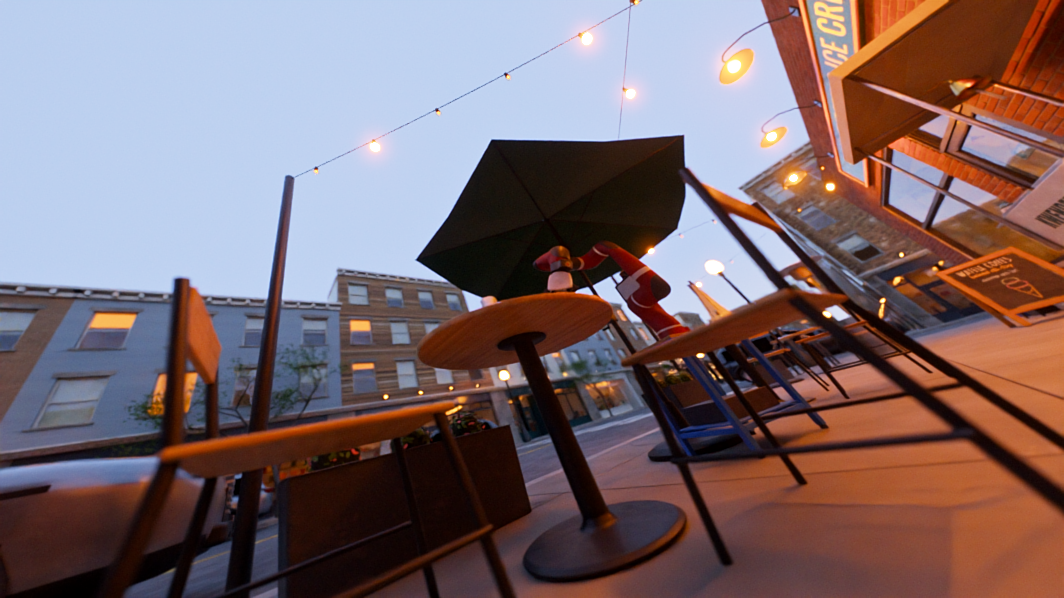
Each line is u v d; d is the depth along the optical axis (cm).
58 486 116.9
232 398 1142.7
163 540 124.1
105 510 119.2
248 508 98.4
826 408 69.4
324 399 1296.5
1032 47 171.0
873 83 159.3
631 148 173.9
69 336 1011.1
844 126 199.5
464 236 216.2
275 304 146.6
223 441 40.2
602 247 158.7
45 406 897.9
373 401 1399.8
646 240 282.3
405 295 1934.1
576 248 290.5
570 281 123.2
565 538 74.6
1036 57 174.0
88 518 115.7
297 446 51.8
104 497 121.0
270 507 683.9
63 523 111.9
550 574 61.2
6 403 857.6
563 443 85.3
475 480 114.9
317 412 1235.3
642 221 261.1
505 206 205.1
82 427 901.7
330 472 92.5
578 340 129.3
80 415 928.3
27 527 107.1
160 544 123.1
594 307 95.6
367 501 93.1
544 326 99.9
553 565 63.3
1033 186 147.4
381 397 1431.3
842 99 175.1
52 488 115.7
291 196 199.7
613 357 2833.7
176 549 127.1
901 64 185.5
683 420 160.4
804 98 400.5
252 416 114.9
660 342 136.2
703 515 53.5
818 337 186.0
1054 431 47.8
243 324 1318.6
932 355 56.4
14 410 857.1
